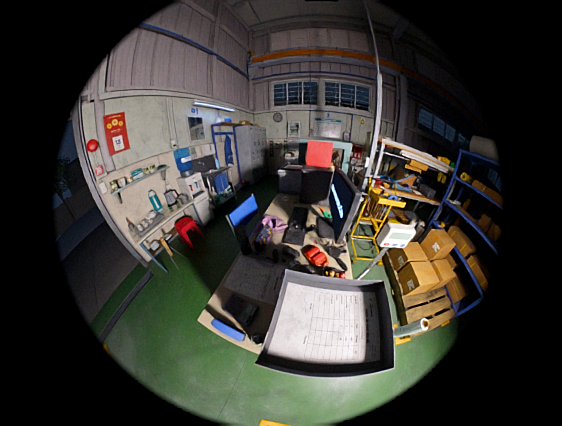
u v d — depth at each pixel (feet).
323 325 0.632
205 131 6.139
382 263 3.678
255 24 3.911
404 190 3.916
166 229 4.716
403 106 5.203
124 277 2.223
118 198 2.043
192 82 4.100
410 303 1.599
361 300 0.748
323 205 3.455
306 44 5.468
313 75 7.470
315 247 2.080
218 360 1.253
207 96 5.313
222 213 7.381
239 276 1.684
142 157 2.953
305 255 1.992
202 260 4.233
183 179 4.572
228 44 4.370
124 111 1.390
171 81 2.888
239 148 9.865
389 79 4.923
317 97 8.876
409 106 5.477
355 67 5.739
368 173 3.983
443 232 1.951
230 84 7.136
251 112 10.586
